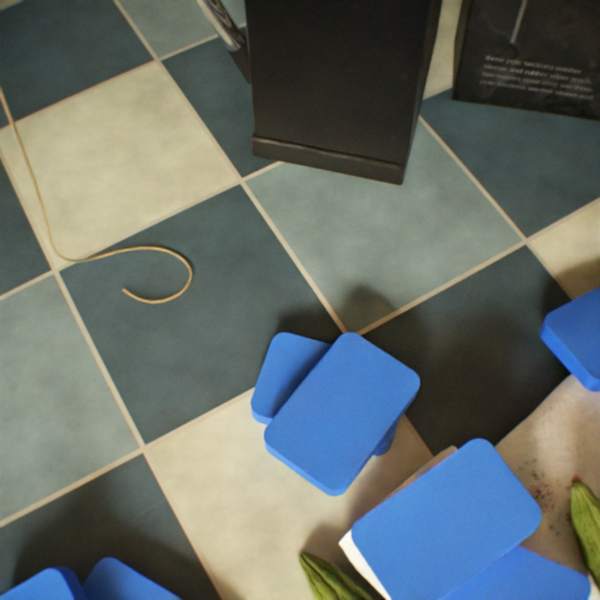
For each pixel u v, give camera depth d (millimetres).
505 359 679
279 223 750
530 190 766
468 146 793
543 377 670
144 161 789
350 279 720
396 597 518
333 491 592
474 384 668
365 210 756
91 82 845
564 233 741
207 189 771
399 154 732
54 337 695
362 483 628
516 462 605
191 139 802
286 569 596
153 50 867
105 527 613
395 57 627
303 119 725
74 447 645
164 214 757
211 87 837
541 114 815
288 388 649
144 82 843
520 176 774
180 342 691
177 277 723
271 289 716
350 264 727
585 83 766
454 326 695
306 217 753
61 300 713
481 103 820
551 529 571
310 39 634
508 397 662
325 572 570
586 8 683
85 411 661
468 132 802
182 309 707
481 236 740
